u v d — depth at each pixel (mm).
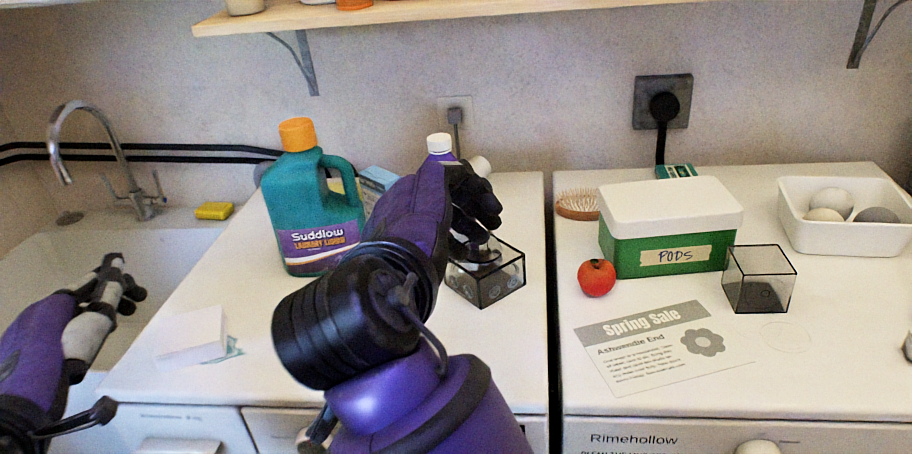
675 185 1027
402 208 592
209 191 1615
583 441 833
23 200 1601
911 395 757
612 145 1413
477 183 710
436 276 525
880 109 1295
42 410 627
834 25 1214
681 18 1240
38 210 1649
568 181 1326
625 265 993
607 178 1321
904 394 759
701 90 1317
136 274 1610
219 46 1386
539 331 924
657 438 813
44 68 1467
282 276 1116
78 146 1523
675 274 1008
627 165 1436
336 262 1087
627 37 1274
